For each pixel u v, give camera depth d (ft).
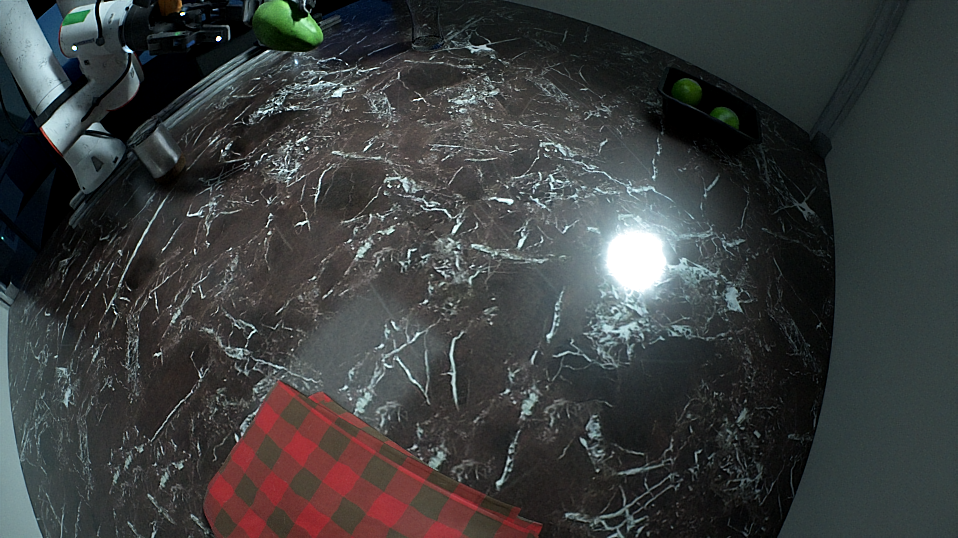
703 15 1.674
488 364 0.944
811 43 1.244
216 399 0.848
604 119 1.540
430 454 0.809
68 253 1.169
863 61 0.964
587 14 2.241
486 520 0.671
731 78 1.867
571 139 1.448
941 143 0.413
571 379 0.915
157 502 0.610
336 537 0.584
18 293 0.977
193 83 7.733
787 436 0.741
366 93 1.688
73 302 0.991
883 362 0.549
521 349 0.966
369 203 1.261
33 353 0.782
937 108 0.416
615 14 2.101
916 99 0.557
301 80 1.845
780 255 1.120
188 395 0.842
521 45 1.984
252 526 0.590
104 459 0.633
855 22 0.895
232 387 0.876
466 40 2.030
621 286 1.067
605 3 2.077
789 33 1.320
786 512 0.597
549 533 0.685
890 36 0.701
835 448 0.580
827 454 0.600
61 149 0.747
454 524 0.658
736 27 1.571
